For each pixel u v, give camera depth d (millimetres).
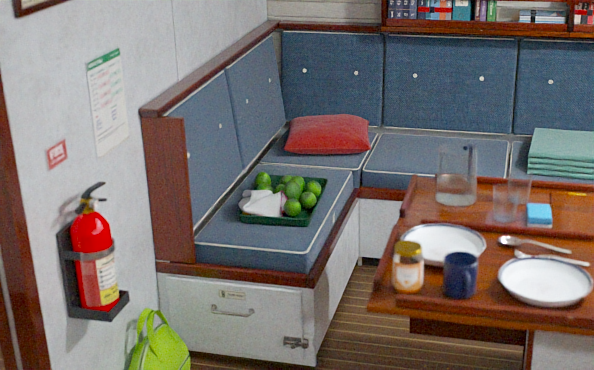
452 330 2918
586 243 2264
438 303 1943
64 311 2395
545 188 2617
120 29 2593
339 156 3702
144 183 2847
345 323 3293
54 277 2327
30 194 2180
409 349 3119
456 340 3169
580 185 2586
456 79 3855
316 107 4051
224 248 2929
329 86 4007
